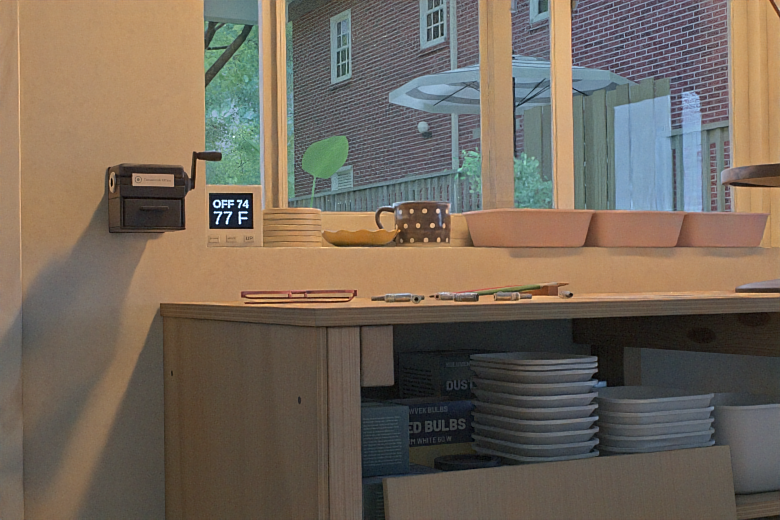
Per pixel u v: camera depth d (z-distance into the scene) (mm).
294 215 1802
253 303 1468
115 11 1680
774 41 2383
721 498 1438
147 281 1693
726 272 2174
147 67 1699
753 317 1638
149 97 1699
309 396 1231
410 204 1918
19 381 1598
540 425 1383
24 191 1619
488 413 1465
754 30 2400
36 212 1626
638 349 1965
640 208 9133
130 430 1677
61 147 1642
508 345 1961
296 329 1261
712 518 1428
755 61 2398
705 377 2147
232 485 1441
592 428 1436
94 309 1658
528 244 1974
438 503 1268
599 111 9548
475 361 1477
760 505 1480
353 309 1227
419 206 1914
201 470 1547
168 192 1606
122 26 1684
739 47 2406
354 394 1232
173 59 1716
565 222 1999
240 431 1415
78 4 1657
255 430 1371
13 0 1605
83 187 1655
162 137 1707
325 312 1213
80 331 1649
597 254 2045
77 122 1653
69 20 1651
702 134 8480
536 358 1533
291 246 1801
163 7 1711
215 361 1495
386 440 1321
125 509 1672
